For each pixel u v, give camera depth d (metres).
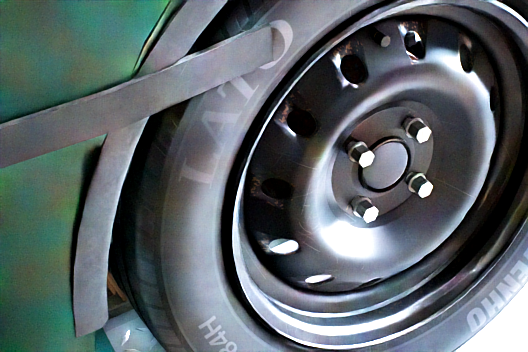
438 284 1.322
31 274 0.964
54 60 0.877
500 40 1.211
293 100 1.114
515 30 1.172
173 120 1.014
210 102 1.014
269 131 1.122
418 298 1.315
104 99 0.897
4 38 0.849
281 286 1.228
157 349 1.461
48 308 0.992
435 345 1.331
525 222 1.321
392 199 1.250
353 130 1.174
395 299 1.320
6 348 1.001
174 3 0.897
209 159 1.039
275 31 1.009
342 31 1.051
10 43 0.854
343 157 1.185
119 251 1.107
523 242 1.330
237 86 1.016
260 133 1.070
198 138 1.024
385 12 1.074
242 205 1.148
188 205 1.052
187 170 1.035
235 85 1.015
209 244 1.093
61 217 0.946
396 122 1.199
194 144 1.026
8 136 0.877
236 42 0.946
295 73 1.048
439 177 1.259
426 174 1.257
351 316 1.290
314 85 1.112
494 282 1.337
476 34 1.197
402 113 1.197
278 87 1.062
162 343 1.148
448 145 1.241
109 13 0.878
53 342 1.019
